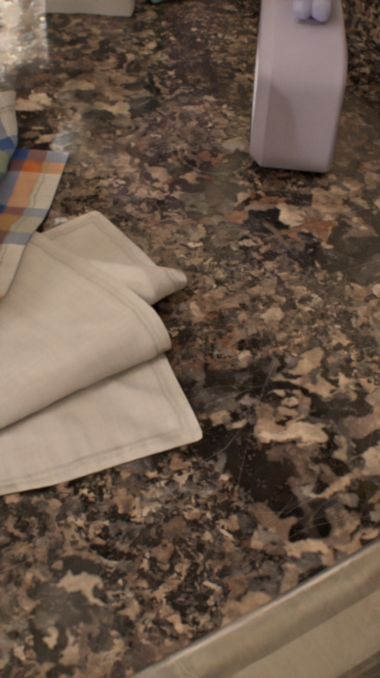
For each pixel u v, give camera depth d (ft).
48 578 0.963
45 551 0.988
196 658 0.891
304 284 1.334
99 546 0.997
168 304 1.288
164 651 0.908
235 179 1.519
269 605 0.942
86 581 0.964
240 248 1.387
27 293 1.254
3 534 1.000
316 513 1.044
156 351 1.179
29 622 0.923
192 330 1.253
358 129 1.662
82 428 1.104
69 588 0.956
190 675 0.877
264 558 0.997
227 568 0.985
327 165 1.479
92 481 1.062
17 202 1.439
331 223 1.445
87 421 1.114
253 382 1.189
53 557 0.983
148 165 1.537
